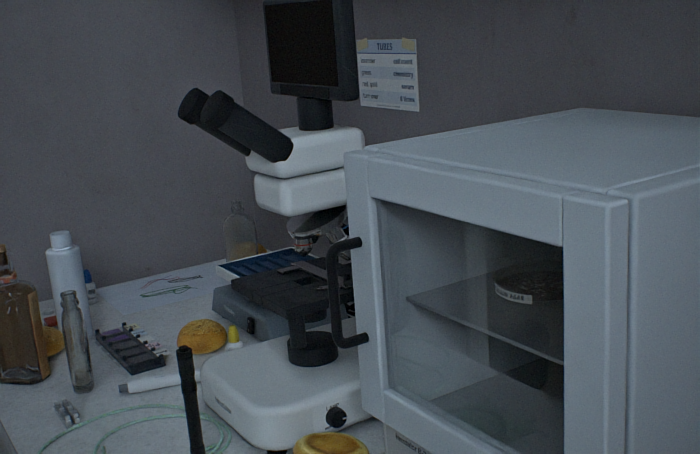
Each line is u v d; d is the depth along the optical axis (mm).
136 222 1589
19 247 1481
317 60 900
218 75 1627
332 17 858
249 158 944
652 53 839
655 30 830
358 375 947
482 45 1049
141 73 1546
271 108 1568
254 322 1203
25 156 1460
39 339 1128
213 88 1626
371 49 1253
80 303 1254
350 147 930
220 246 1692
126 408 1035
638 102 865
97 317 1376
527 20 976
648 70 847
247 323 1226
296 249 967
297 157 897
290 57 948
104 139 1530
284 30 948
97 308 1420
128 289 1508
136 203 1583
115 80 1522
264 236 1703
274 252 1332
